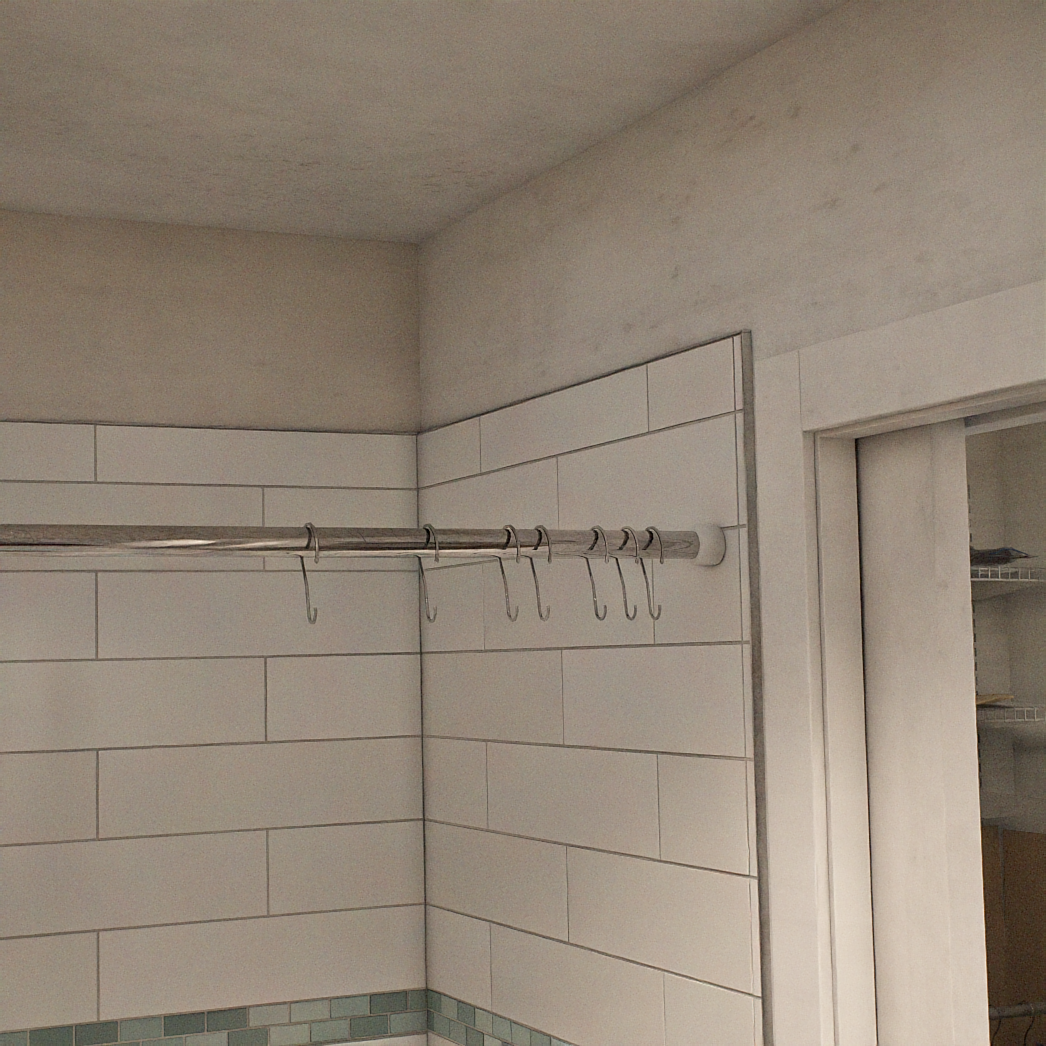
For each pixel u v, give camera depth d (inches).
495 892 84.22
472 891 86.54
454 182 82.45
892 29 58.65
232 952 87.43
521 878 81.77
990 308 53.41
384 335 93.18
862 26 60.09
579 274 78.00
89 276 87.18
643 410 72.21
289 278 91.30
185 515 87.94
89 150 76.21
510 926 82.94
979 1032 58.58
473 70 66.92
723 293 67.61
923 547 59.68
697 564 66.71
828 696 61.52
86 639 85.59
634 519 72.76
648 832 71.55
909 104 57.82
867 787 62.29
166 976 86.06
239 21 61.36
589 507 76.21
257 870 88.20
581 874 76.60
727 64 66.91
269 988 88.05
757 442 64.43
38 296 86.12
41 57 64.59
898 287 58.22
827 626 61.70
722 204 67.73
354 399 92.27
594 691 75.67
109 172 79.63
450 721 89.07
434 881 90.66
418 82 68.16
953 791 58.82
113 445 86.74
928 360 55.94
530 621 81.18
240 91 68.80
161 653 86.99
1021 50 53.18
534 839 80.80
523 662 81.78
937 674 58.99
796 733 62.12
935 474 59.40
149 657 86.75
